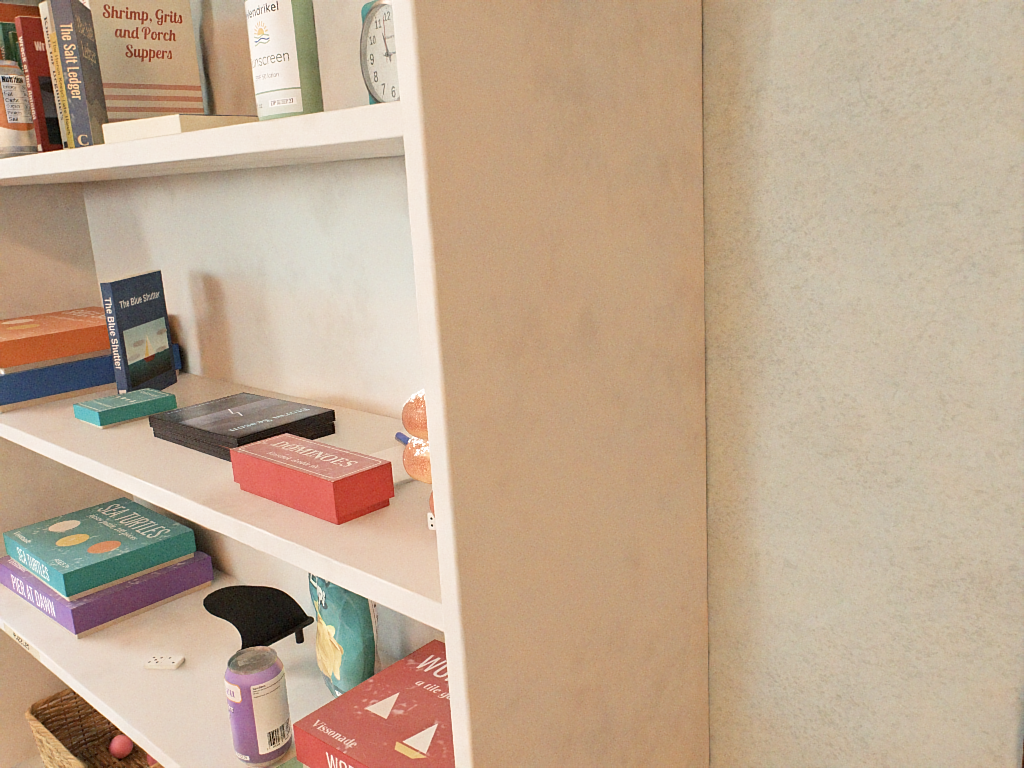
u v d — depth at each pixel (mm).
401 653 1234
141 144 795
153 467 990
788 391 765
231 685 1003
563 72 629
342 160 1096
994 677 697
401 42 539
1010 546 669
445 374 579
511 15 586
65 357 1354
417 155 550
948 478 689
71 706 1658
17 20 1245
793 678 821
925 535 710
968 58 622
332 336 1192
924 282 672
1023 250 623
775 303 757
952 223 650
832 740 806
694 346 795
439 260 564
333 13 1056
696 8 738
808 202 720
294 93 795
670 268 754
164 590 1441
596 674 742
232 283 1338
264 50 802
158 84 1185
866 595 755
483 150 581
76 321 1443
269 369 1317
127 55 1152
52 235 1599
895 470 716
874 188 682
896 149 666
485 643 637
